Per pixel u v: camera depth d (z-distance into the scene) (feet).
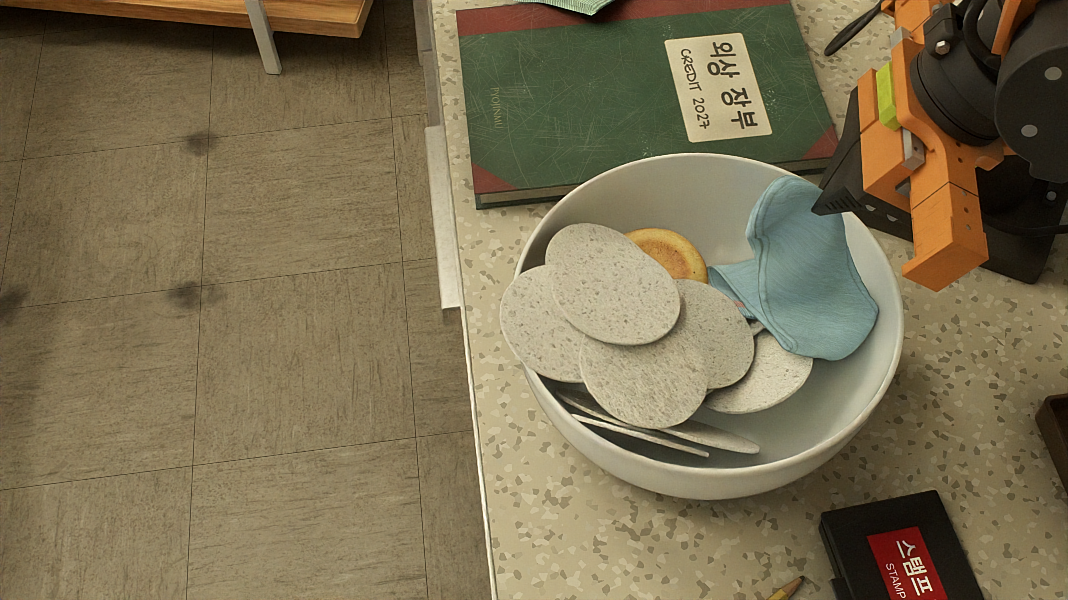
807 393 2.322
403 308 5.592
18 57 6.679
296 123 6.314
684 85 2.832
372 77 6.499
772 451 2.247
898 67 1.860
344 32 6.246
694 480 1.981
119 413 5.305
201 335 5.538
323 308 5.606
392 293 5.645
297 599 4.775
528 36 2.947
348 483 5.069
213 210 5.979
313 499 5.030
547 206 2.703
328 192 6.026
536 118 2.783
